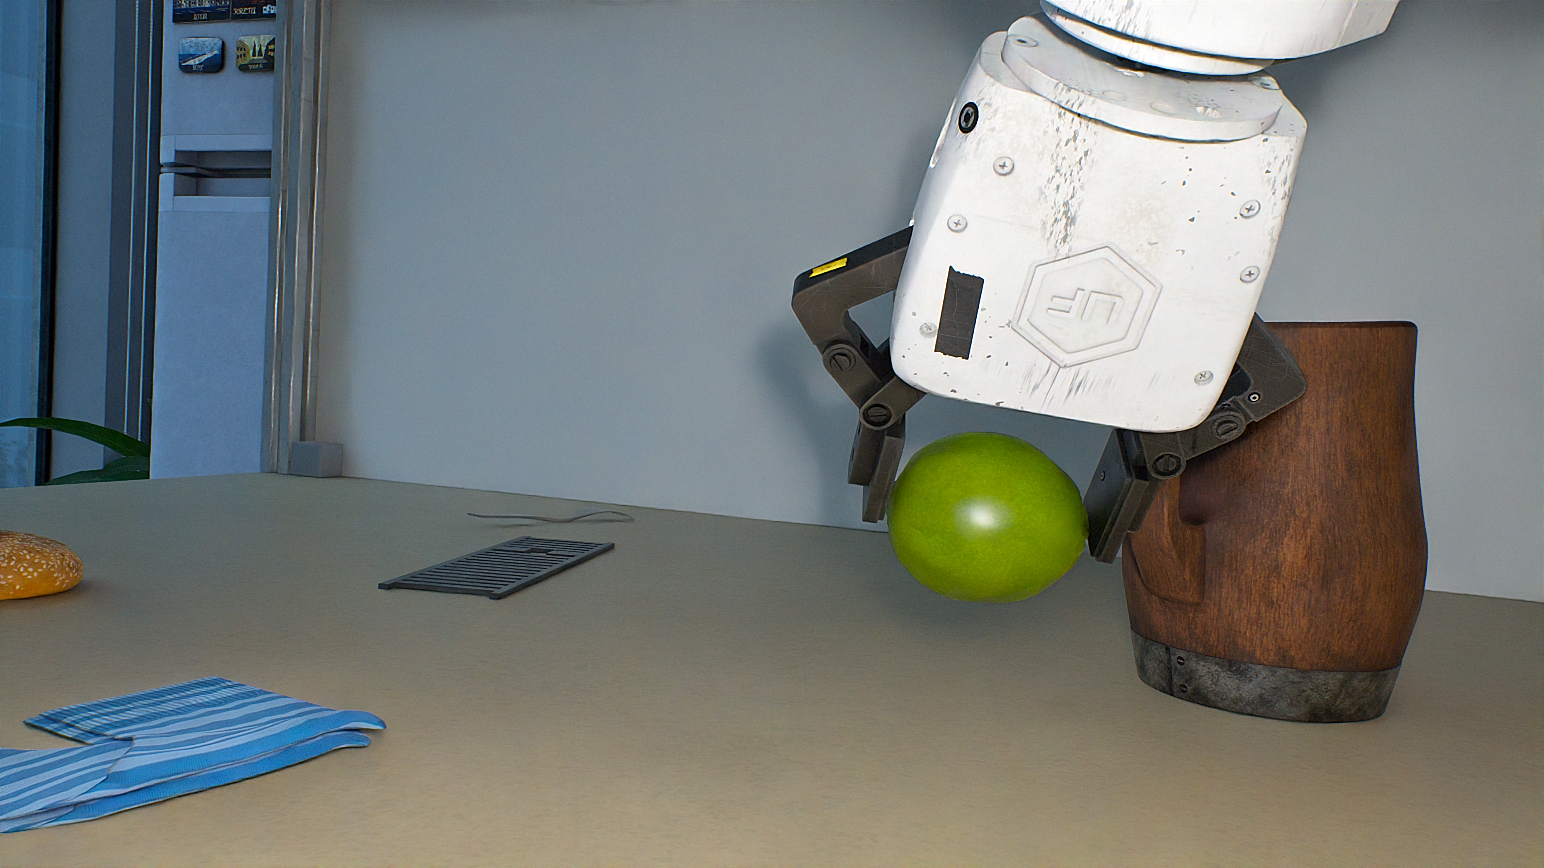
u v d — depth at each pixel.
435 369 1.289
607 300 1.215
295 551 0.812
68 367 2.259
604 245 1.214
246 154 1.701
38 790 0.343
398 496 1.171
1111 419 0.367
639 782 0.394
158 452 1.724
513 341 1.255
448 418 1.285
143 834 0.331
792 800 0.386
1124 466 0.402
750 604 0.718
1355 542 0.511
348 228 1.325
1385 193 0.966
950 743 0.460
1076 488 0.422
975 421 1.086
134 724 0.411
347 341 1.329
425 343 1.293
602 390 1.219
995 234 0.334
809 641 0.625
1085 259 0.335
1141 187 0.321
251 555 0.786
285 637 0.566
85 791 0.338
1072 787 0.417
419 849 0.331
